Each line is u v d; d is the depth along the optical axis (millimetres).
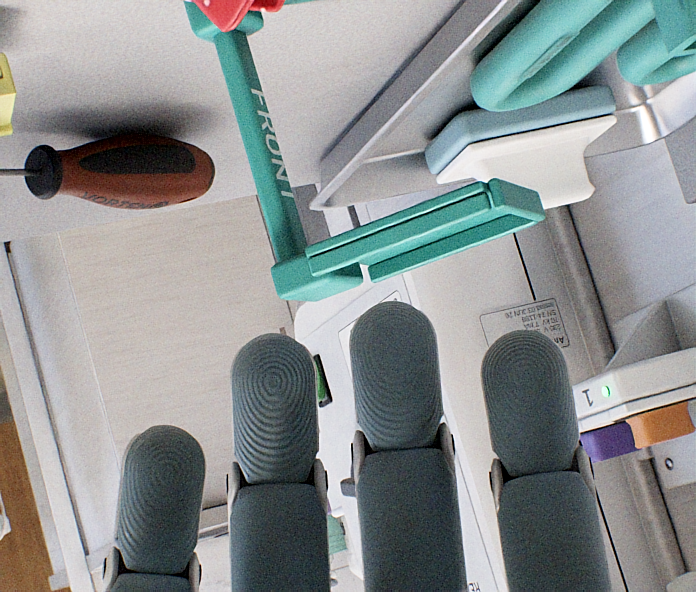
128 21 438
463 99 612
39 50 440
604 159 826
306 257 396
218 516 3239
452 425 844
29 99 477
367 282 911
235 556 235
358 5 479
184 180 541
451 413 842
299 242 407
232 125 564
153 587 219
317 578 233
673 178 772
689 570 833
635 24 518
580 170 649
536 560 232
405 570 236
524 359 236
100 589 3718
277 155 413
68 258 3308
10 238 629
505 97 563
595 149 703
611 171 822
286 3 436
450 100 608
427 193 1031
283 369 233
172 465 219
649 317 780
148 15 438
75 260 3311
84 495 3636
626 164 808
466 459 836
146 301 3339
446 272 846
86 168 513
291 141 607
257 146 409
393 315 241
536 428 236
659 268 800
